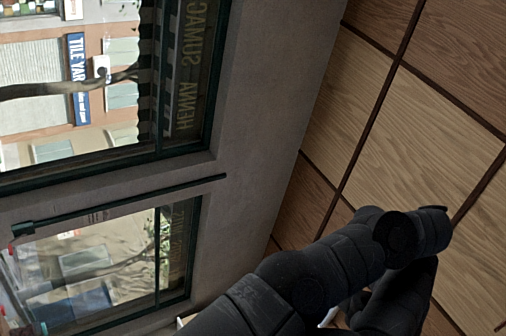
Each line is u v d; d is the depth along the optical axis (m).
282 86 2.774
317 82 2.945
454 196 2.189
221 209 3.398
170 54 3.951
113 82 5.647
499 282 2.026
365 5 2.418
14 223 2.282
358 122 2.739
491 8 1.737
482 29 1.807
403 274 0.148
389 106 2.464
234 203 3.442
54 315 9.186
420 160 2.350
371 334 0.123
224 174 3.063
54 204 2.368
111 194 2.586
